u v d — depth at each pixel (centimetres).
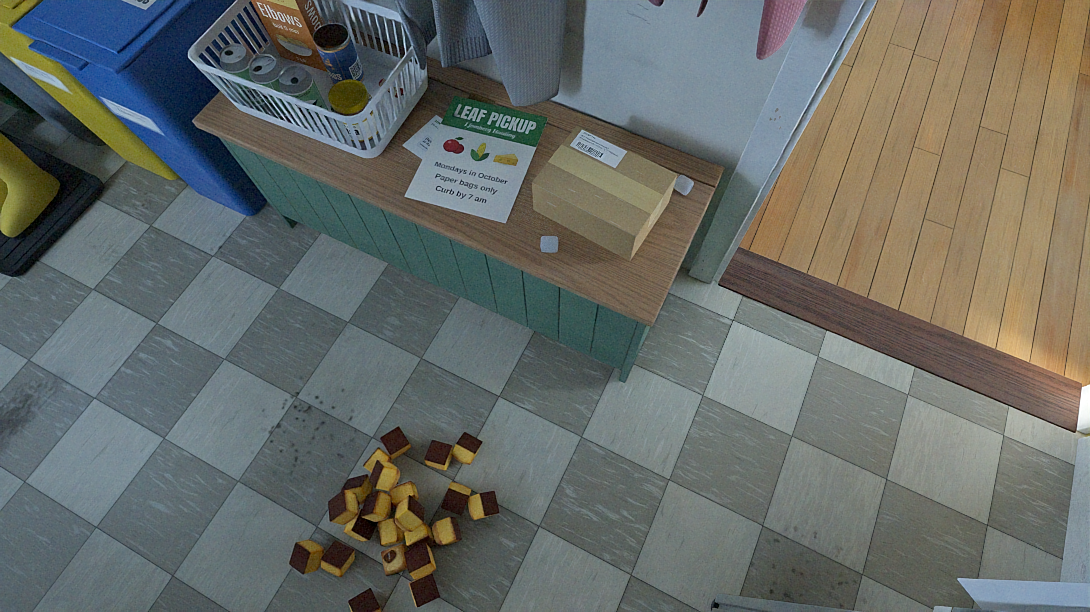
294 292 159.4
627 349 128.1
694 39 99.5
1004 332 152.7
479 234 114.0
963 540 132.1
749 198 123.6
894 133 180.0
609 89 118.2
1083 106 183.7
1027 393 145.4
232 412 145.8
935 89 187.1
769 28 76.8
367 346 152.7
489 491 133.7
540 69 110.5
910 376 148.0
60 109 164.9
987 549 131.3
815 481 137.7
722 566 130.3
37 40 118.0
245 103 121.4
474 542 132.9
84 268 163.1
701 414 144.5
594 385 147.8
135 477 139.5
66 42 117.5
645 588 128.7
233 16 120.6
